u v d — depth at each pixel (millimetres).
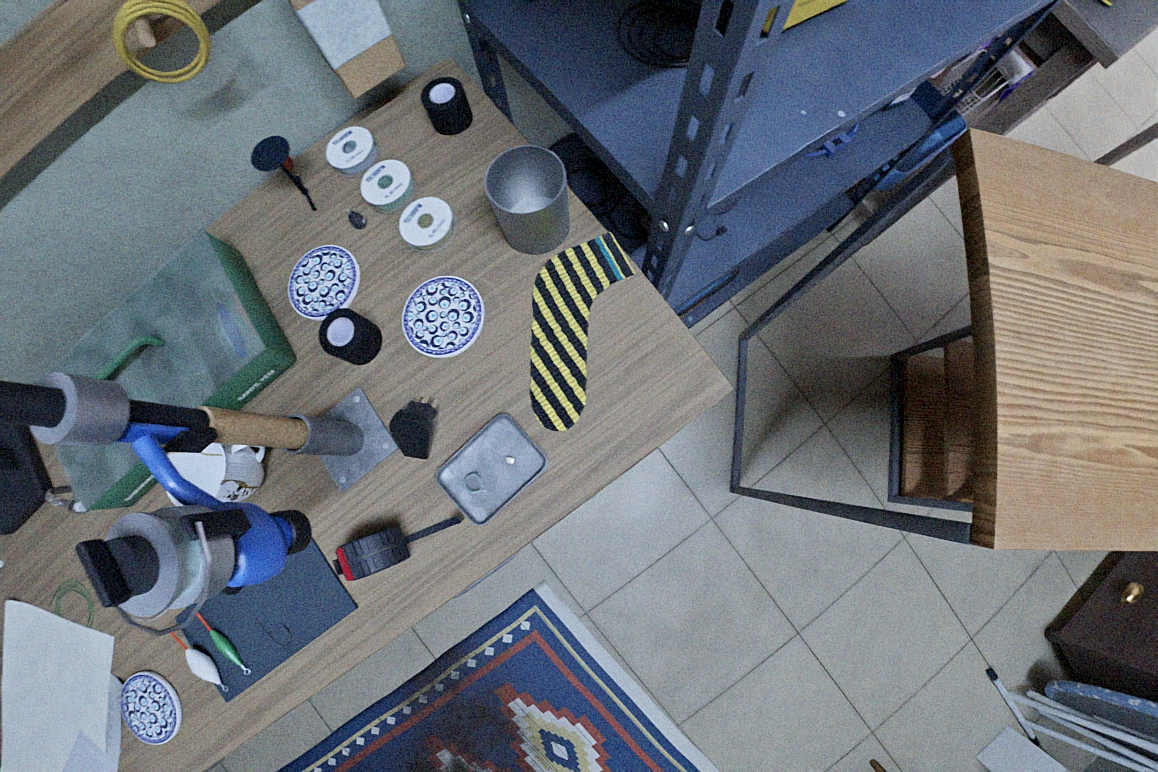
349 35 408
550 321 516
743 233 885
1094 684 1161
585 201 890
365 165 536
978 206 440
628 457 504
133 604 177
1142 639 1008
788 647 1314
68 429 178
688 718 1287
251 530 246
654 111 479
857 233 716
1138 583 1144
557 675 1295
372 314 520
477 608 1322
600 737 1272
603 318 521
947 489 1123
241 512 225
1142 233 437
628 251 878
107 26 285
